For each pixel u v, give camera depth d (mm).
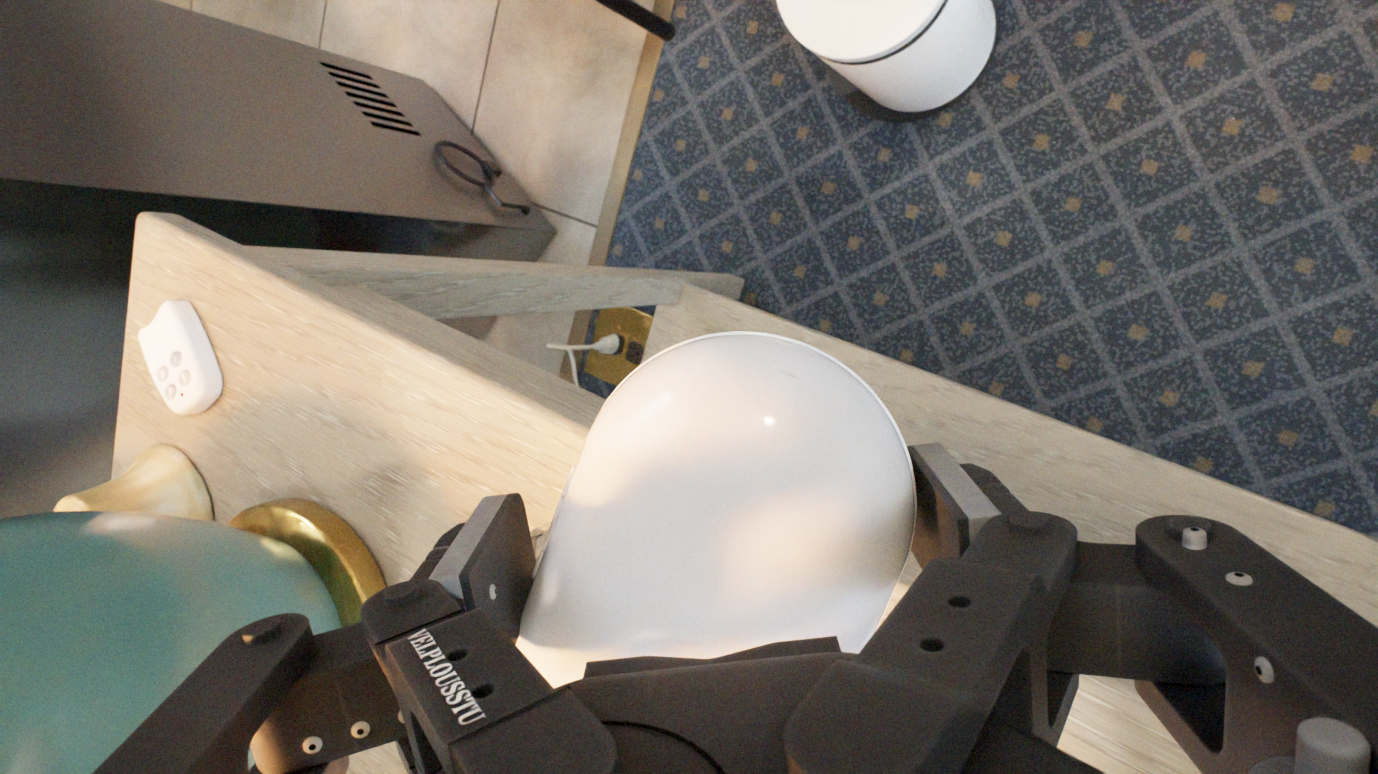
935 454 146
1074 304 933
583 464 143
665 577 133
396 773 408
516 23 1259
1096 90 898
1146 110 877
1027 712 93
